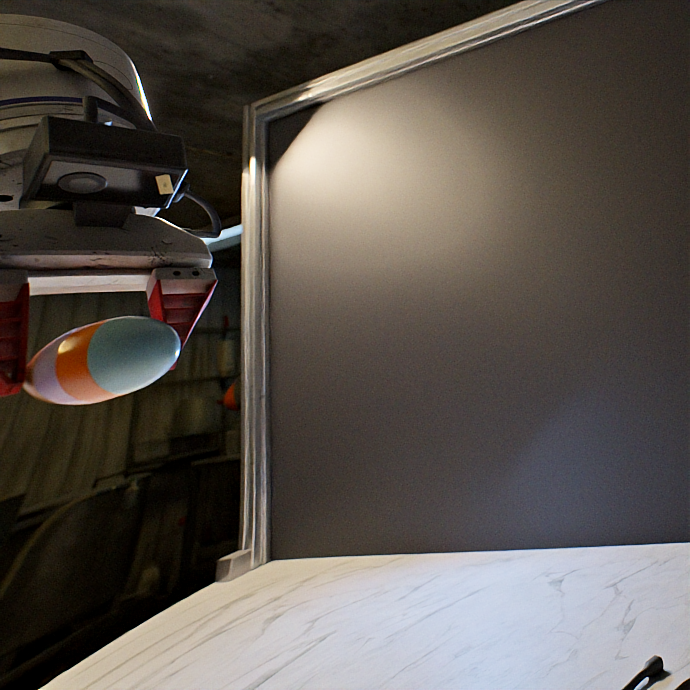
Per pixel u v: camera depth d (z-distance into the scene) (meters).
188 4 1.666
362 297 1.204
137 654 0.895
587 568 0.847
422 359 1.123
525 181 1.122
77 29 0.503
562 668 0.578
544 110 1.139
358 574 0.979
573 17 1.157
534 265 1.078
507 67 1.191
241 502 1.161
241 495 1.164
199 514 4.084
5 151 0.388
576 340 1.019
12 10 1.640
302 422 1.195
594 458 0.967
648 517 0.918
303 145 1.353
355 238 1.243
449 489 1.049
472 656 0.632
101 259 0.376
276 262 1.310
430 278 1.155
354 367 1.176
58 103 0.423
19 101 0.417
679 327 0.959
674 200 1.006
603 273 1.026
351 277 1.225
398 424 1.113
